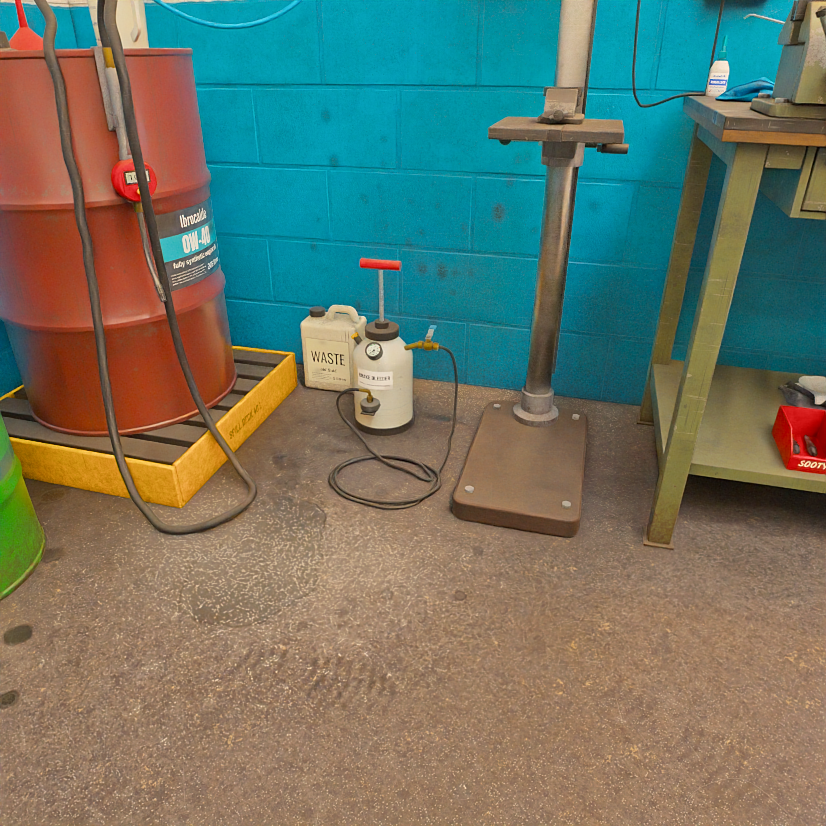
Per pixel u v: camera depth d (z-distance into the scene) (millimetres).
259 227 2102
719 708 1095
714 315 1192
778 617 1273
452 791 973
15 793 962
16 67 1238
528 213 1854
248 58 1856
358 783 984
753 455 1427
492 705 1105
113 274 1472
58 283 1452
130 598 1320
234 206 2090
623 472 1721
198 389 1729
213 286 1710
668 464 1361
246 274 2197
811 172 1044
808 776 986
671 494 1392
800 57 972
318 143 1920
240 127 1960
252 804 954
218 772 998
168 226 1513
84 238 1359
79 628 1249
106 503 1600
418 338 2138
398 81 1778
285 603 1311
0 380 1873
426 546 1464
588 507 1589
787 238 1702
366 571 1393
